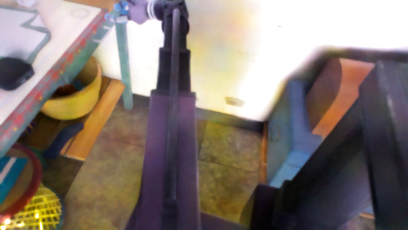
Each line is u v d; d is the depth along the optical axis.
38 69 0.816
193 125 0.521
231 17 1.290
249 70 1.490
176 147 0.457
